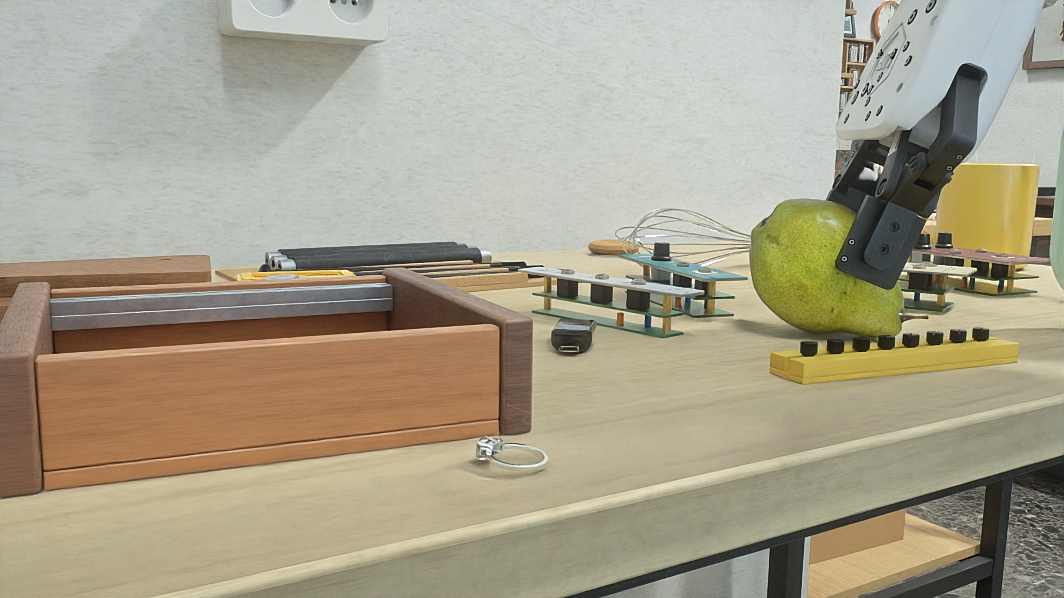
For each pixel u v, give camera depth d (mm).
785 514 315
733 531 303
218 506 264
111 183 742
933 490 359
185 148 767
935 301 643
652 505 283
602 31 965
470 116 899
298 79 808
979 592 1639
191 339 416
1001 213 814
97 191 737
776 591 1157
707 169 1067
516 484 285
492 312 338
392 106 856
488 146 914
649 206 1030
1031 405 387
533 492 279
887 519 1615
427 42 865
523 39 918
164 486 279
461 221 911
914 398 393
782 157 1127
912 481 350
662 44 1008
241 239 802
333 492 276
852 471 331
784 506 314
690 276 574
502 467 292
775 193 1129
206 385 288
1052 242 550
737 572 1190
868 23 5666
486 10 892
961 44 452
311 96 816
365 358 308
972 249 827
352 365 306
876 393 400
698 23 1030
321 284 437
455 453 313
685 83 1032
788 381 419
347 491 277
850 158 545
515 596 261
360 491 277
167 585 217
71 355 273
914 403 385
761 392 399
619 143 997
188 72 760
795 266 497
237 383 292
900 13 511
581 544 270
